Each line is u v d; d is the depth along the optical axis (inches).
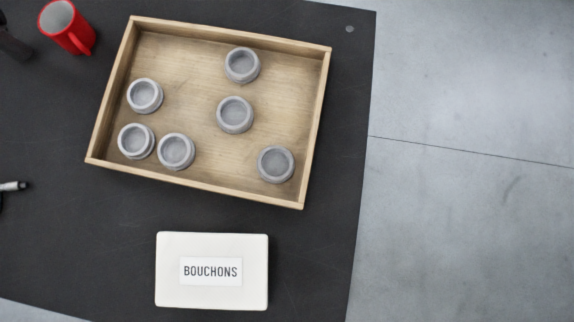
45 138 26.29
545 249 55.36
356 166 25.77
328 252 24.63
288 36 27.73
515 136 59.17
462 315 53.56
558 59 62.07
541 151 58.63
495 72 61.49
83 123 26.50
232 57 26.62
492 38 62.82
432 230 56.25
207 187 23.57
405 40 62.64
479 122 59.67
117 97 26.27
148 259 24.57
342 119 26.43
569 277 54.38
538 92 60.76
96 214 25.17
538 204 56.84
